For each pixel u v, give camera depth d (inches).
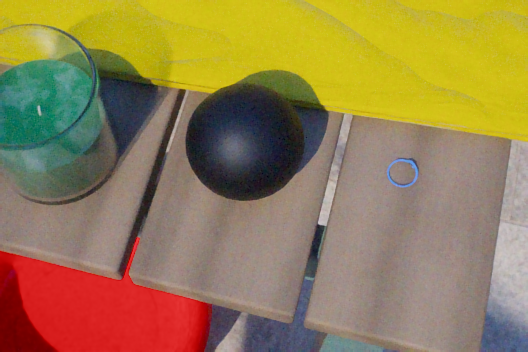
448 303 18.80
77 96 18.45
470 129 20.28
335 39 20.89
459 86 20.36
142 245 19.27
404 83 20.40
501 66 20.60
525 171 51.89
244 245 19.30
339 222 19.56
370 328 18.54
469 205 19.78
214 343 47.29
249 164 17.48
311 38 20.90
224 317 47.91
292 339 47.44
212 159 17.65
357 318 18.63
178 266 19.08
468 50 20.79
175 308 47.98
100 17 21.05
